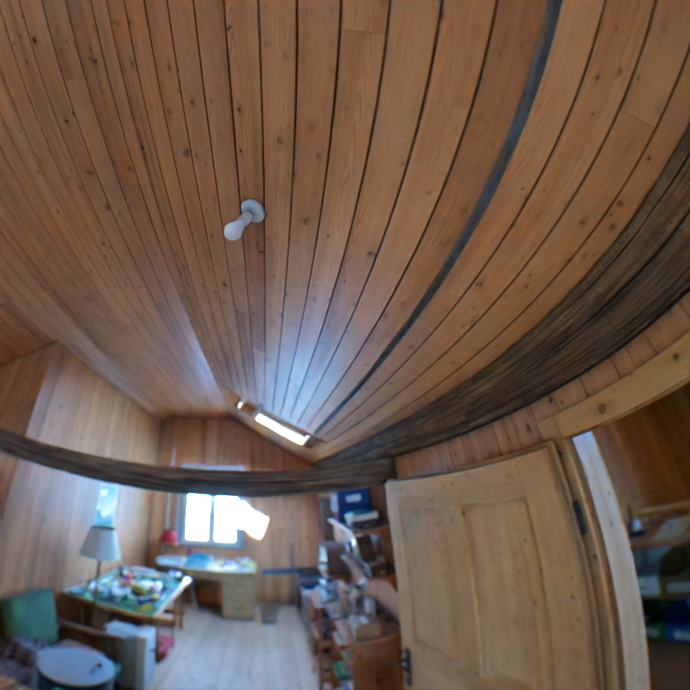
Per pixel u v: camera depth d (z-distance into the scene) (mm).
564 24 242
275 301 1239
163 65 778
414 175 586
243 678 761
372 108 552
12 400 1760
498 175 462
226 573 2275
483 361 760
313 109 630
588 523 216
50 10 742
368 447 1724
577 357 415
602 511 212
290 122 685
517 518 398
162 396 3650
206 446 4163
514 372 625
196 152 939
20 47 815
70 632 875
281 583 2412
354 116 586
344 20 467
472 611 316
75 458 1459
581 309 424
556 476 360
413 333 880
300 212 851
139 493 3110
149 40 742
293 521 3152
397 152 579
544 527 306
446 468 891
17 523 1150
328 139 657
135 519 2790
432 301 757
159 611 1204
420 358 935
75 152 1152
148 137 1030
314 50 540
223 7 573
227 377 2617
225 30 612
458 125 466
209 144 884
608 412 298
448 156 514
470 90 414
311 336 1258
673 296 196
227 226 867
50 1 720
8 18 730
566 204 396
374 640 595
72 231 1481
